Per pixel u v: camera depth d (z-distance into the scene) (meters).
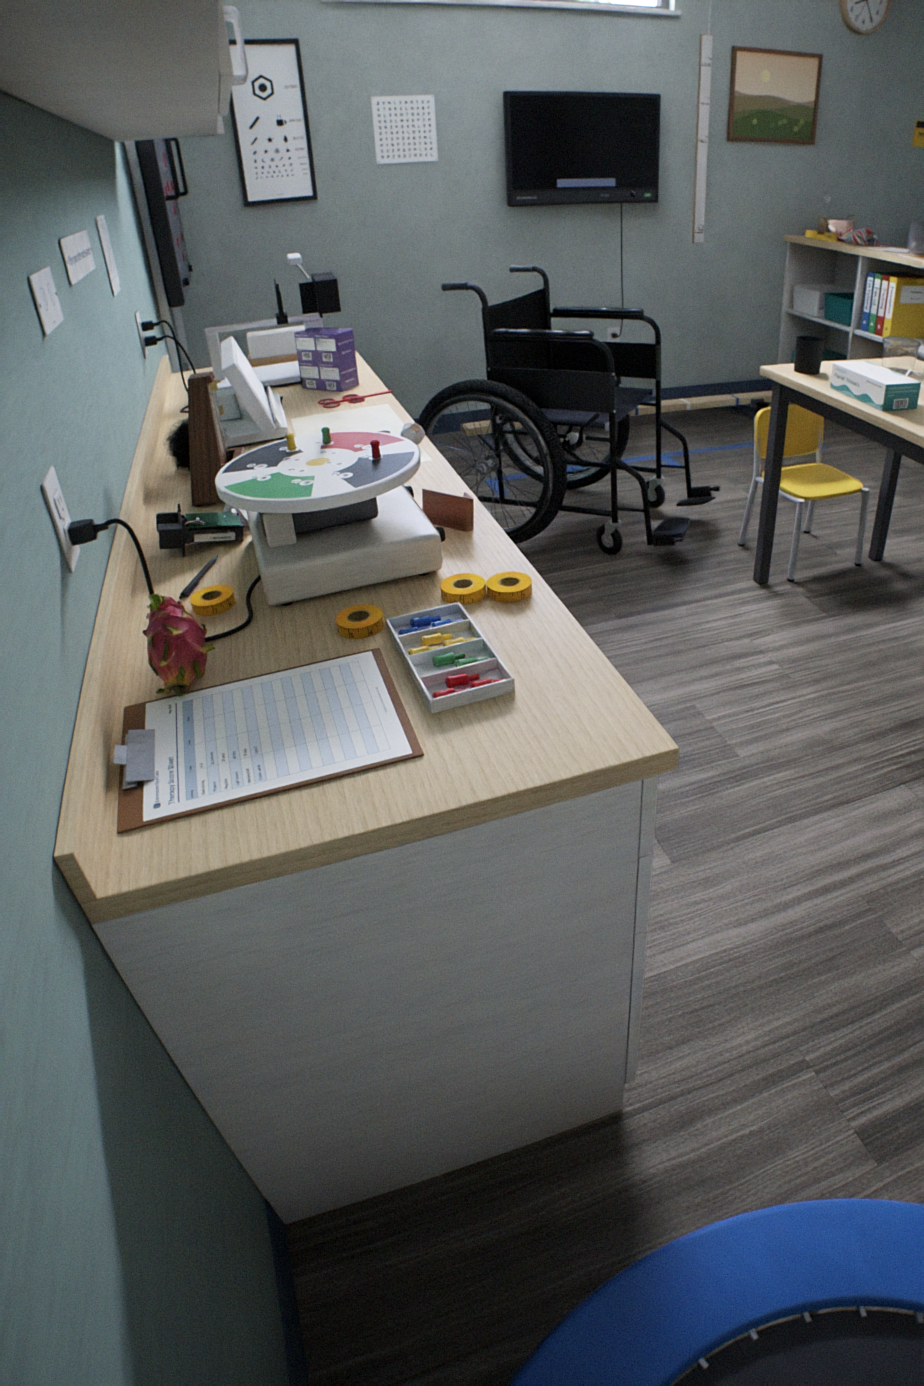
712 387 4.586
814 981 1.477
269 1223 1.025
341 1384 0.942
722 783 1.939
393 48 3.108
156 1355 0.549
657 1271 0.873
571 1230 1.116
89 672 0.882
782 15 3.576
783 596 2.688
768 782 1.939
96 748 0.803
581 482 3.408
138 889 0.698
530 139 3.451
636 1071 1.336
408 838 0.787
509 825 0.828
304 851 0.747
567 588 2.740
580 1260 1.079
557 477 2.748
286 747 0.860
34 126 1.084
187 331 3.421
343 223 3.430
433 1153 1.140
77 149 1.408
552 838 0.862
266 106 3.048
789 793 1.906
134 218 2.176
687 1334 0.816
